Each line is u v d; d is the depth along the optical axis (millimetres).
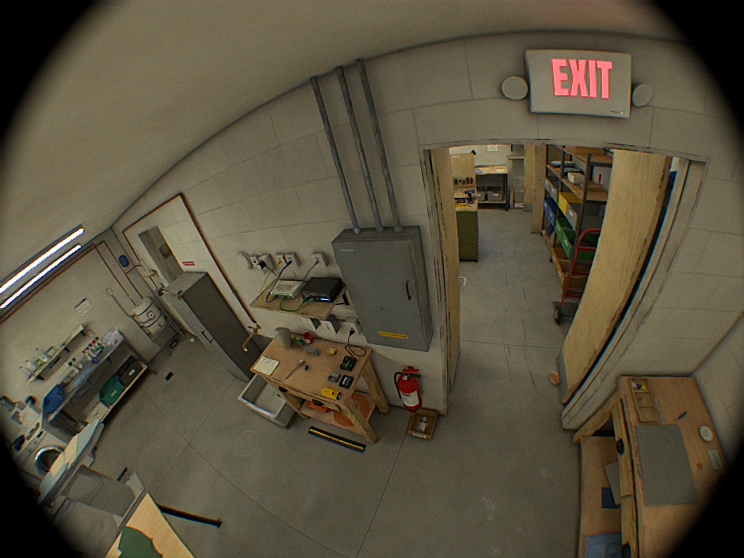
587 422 1264
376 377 1854
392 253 962
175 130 607
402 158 830
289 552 1202
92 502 1037
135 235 2379
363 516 1412
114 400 2487
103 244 2667
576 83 418
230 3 171
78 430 1849
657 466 531
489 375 2175
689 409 615
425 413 2010
